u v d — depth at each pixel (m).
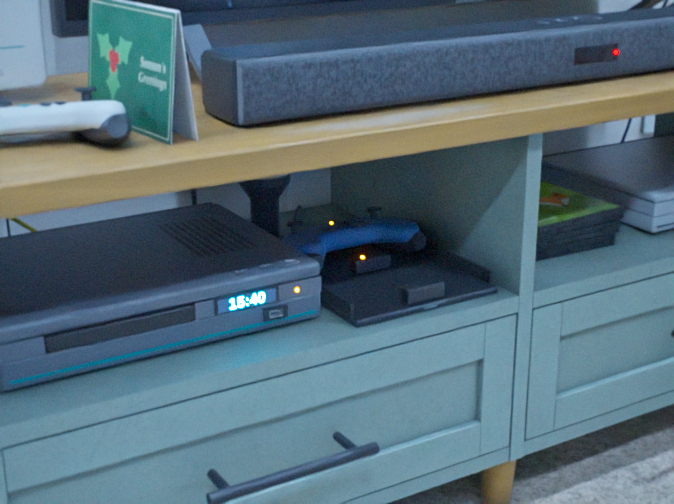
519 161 1.049
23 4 0.996
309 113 0.938
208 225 1.109
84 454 0.878
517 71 1.046
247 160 0.855
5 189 0.760
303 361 0.967
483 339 1.078
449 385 1.082
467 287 1.086
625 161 1.385
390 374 1.026
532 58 1.051
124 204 1.332
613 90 1.074
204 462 0.952
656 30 1.129
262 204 1.203
